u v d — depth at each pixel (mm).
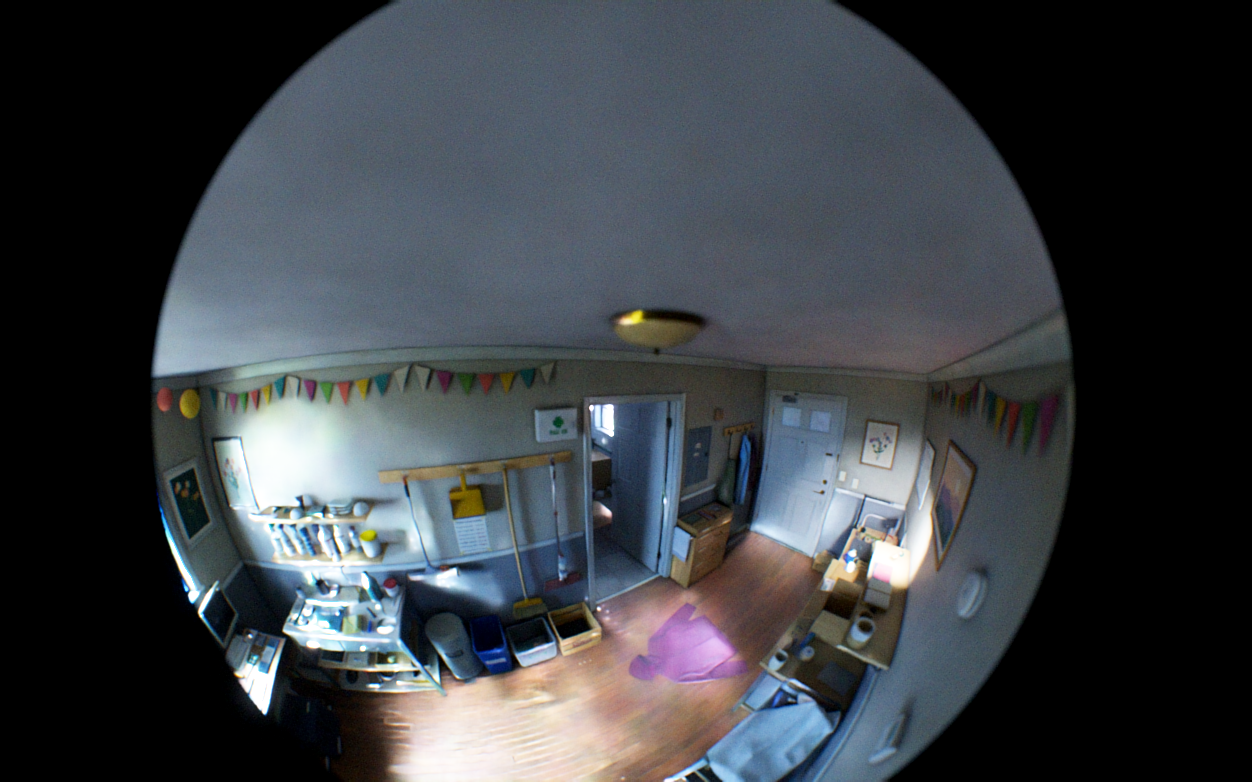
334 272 213
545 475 1704
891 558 889
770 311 557
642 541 2791
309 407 844
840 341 788
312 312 314
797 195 148
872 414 1931
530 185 170
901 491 1583
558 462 1725
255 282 109
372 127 53
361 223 147
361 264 226
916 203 77
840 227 169
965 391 496
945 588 258
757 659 1314
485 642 1475
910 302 264
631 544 2970
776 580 2227
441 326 734
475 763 423
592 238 281
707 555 2412
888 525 1398
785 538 2833
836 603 993
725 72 54
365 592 971
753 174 139
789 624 1581
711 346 1414
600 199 200
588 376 1790
